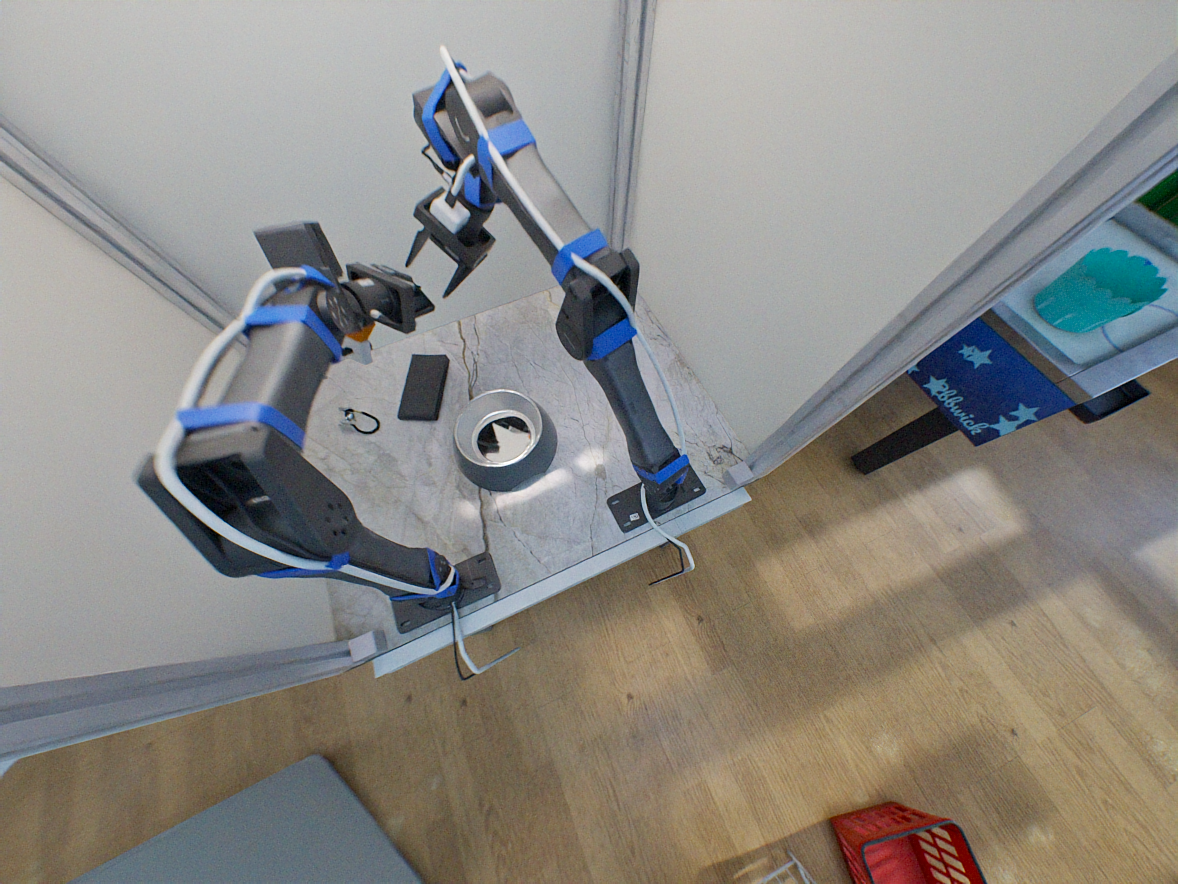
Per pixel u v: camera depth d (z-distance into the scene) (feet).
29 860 4.001
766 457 2.119
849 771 4.152
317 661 1.727
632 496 2.306
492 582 2.126
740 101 1.506
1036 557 4.990
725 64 1.503
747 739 4.284
